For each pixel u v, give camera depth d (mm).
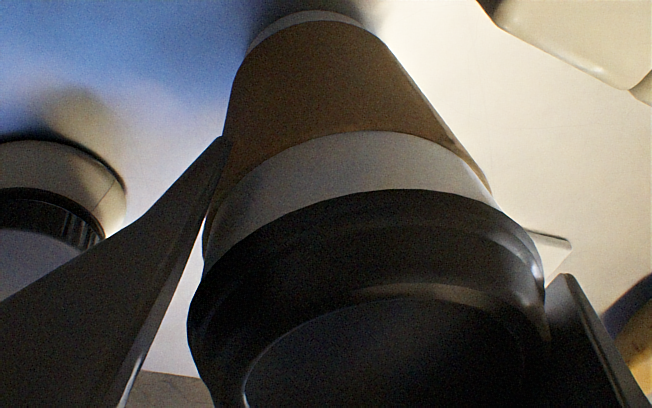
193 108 181
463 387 106
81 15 158
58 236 160
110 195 187
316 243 86
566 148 216
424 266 84
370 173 95
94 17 158
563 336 109
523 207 233
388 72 130
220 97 180
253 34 168
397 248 85
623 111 208
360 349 96
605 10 85
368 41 145
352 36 144
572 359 104
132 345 64
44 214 162
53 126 178
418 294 85
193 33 165
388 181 93
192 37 166
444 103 194
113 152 188
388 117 108
